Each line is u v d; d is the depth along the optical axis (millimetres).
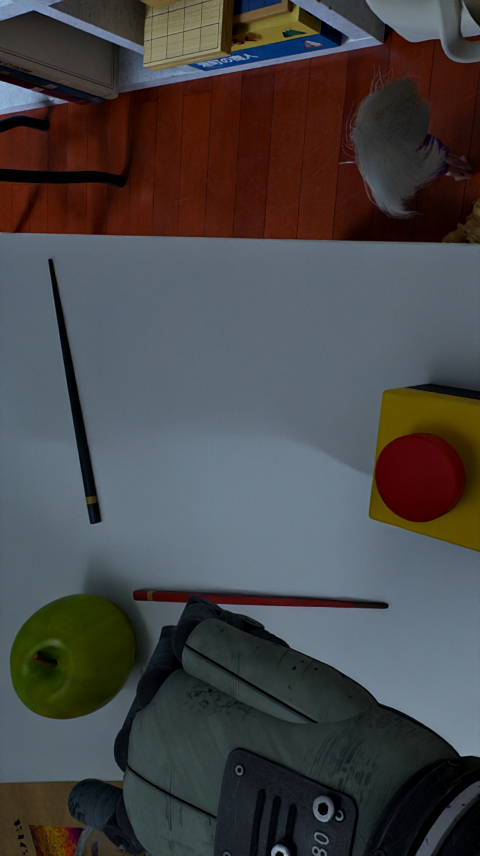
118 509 570
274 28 1061
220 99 1339
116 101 1525
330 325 420
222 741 200
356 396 414
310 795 183
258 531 475
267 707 201
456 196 1067
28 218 1782
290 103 1239
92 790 265
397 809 165
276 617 474
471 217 809
